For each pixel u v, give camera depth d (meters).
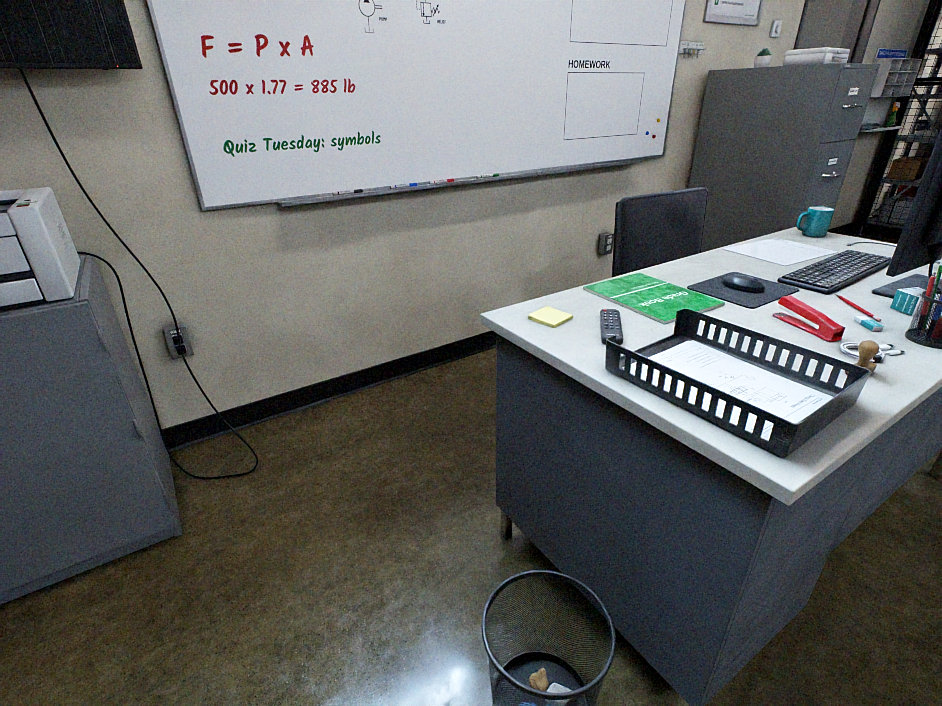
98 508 1.377
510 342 1.185
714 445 0.750
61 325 1.174
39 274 1.139
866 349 0.898
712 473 0.793
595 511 1.081
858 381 0.783
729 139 2.737
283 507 1.664
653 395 0.876
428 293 2.338
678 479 0.857
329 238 1.981
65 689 1.160
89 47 1.334
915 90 4.016
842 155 2.571
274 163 1.758
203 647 1.242
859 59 3.630
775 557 0.854
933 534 1.511
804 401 0.840
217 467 1.853
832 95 2.303
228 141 1.657
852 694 1.117
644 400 0.863
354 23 1.729
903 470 1.210
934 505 1.615
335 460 1.876
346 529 1.574
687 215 1.844
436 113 2.013
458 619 1.295
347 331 2.180
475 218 2.323
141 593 1.383
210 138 1.626
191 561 1.476
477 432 2.014
